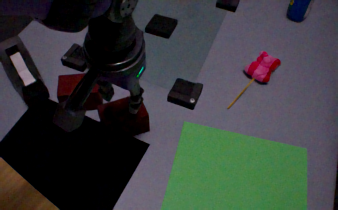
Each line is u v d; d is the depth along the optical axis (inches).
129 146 20.04
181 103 21.88
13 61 21.04
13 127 20.49
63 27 8.00
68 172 18.70
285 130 21.26
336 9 31.46
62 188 18.03
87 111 21.61
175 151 19.96
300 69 25.12
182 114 21.78
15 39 22.57
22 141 19.86
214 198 17.67
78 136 20.32
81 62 23.46
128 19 10.35
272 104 22.66
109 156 19.53
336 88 24.00
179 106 22.20
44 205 16.64
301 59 25.90
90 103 20.99
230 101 22.67
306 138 20.89
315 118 22.01
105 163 19.21
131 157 19.56
